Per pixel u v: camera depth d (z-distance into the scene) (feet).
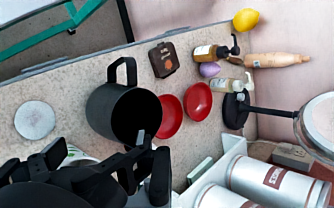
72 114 1.002
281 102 2.039
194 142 1.650
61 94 0.956
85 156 0.723
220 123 1.863
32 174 0.405
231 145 1.835
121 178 0.487
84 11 2.272
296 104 1.920
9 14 0.953
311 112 1.387
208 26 1.606
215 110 1.790
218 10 2.191
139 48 1.215
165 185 0.381
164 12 2.862
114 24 3.756
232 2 2.026
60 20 3.124
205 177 1.387
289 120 2.041
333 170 1.691
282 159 1.947
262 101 2.211
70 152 0.799
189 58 1.503
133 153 0.509
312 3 1.481
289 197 1.169
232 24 1.819
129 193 0.483
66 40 3.232
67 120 0.988
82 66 1.008
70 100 0.988
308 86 1.766
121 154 0.475
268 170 1.361
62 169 0.459
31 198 0.242
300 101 1.878
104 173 0.411
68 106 0.985
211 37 1.643
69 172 0.445
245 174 1.433
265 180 1.317
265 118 2.262
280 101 2.044
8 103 0.806
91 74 1.044
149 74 1.284
